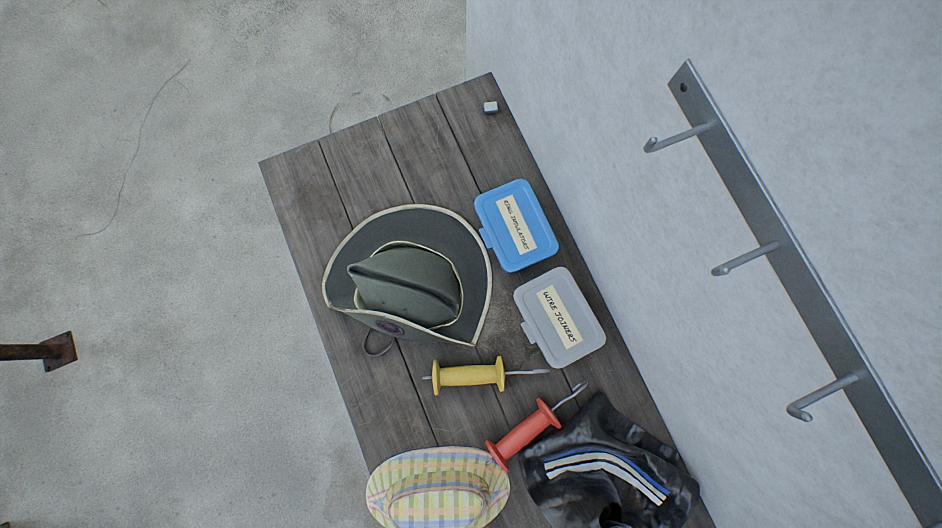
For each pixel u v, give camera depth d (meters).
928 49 0.237
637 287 0.709
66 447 1.639
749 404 0.538
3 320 1.733
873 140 0.282
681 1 0.386
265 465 1.625
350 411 0.840
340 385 0.849
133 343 1.713
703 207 0.471
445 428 0.833
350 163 0.939
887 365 0.337
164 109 1.909
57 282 1.762
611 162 0.624
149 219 1.812
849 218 0.319
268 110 1.906
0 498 1.606
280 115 1.901
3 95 1.925
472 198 0.922
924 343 0.303
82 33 1.984
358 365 0.856
